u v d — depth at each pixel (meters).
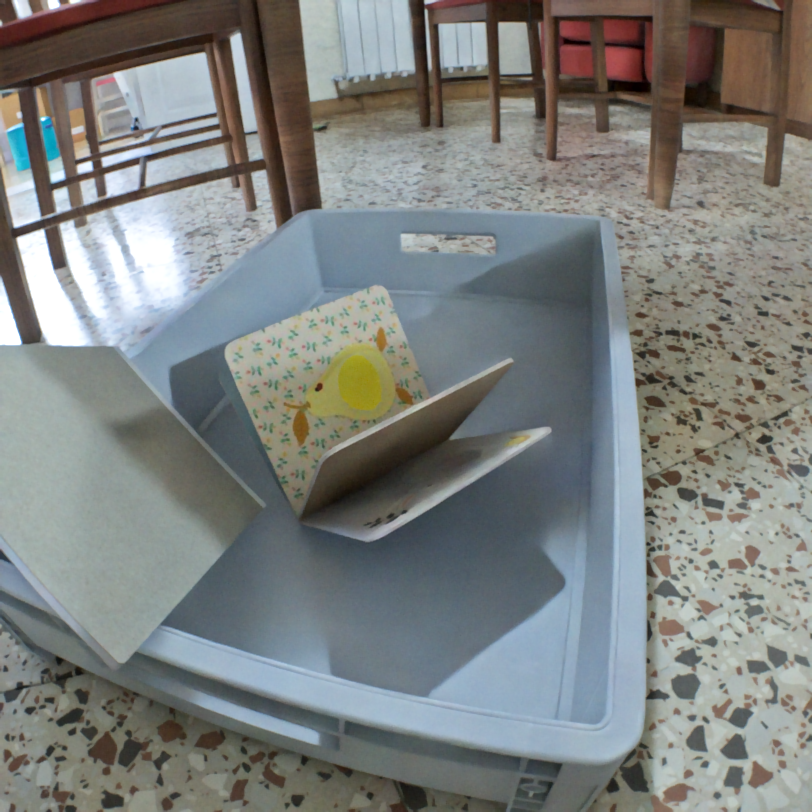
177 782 0.272
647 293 0.719
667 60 0.844
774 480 0.425
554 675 0.310
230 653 0.221
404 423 0.341
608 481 0.311
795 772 0.237
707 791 0.242
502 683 0.310
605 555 0.275
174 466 0.359
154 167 1.908
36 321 0.767
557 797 0.214
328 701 0.201
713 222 0.952
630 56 2.067
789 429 0.474
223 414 0.556
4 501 0.199
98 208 0.718
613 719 0.183
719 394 0.528
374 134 1.881
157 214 1.288
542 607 0.351
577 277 0.666
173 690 0.264
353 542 0.411
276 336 0.426
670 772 0.256
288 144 0.716
